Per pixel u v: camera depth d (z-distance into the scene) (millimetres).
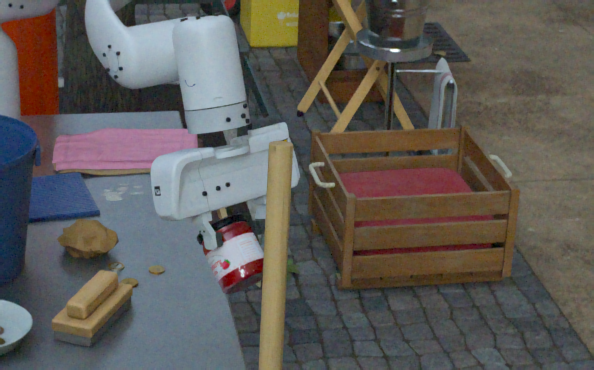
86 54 4345
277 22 5577
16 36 2528
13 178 1815
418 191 3933
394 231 3694
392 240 3704
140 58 1652
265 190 1691
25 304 1843
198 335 1785
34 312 1825
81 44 4339
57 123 2423
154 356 1735
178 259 1974
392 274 3748
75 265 1947
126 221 2080
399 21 4100
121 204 2133
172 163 1600
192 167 1618
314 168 4040
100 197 2154
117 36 1660
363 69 5086
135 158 2259
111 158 2256
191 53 1620
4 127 1940
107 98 4397
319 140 3992
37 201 2124
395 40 4133
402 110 4587
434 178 4030
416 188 3952
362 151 4085
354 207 3638
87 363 1715
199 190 1625
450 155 4145
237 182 1662
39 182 2186
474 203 3704
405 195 3903
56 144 2307
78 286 1892
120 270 1938
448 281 3838
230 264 1663
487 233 3750
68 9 4353
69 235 1954
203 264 1963
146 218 2091
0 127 1943
